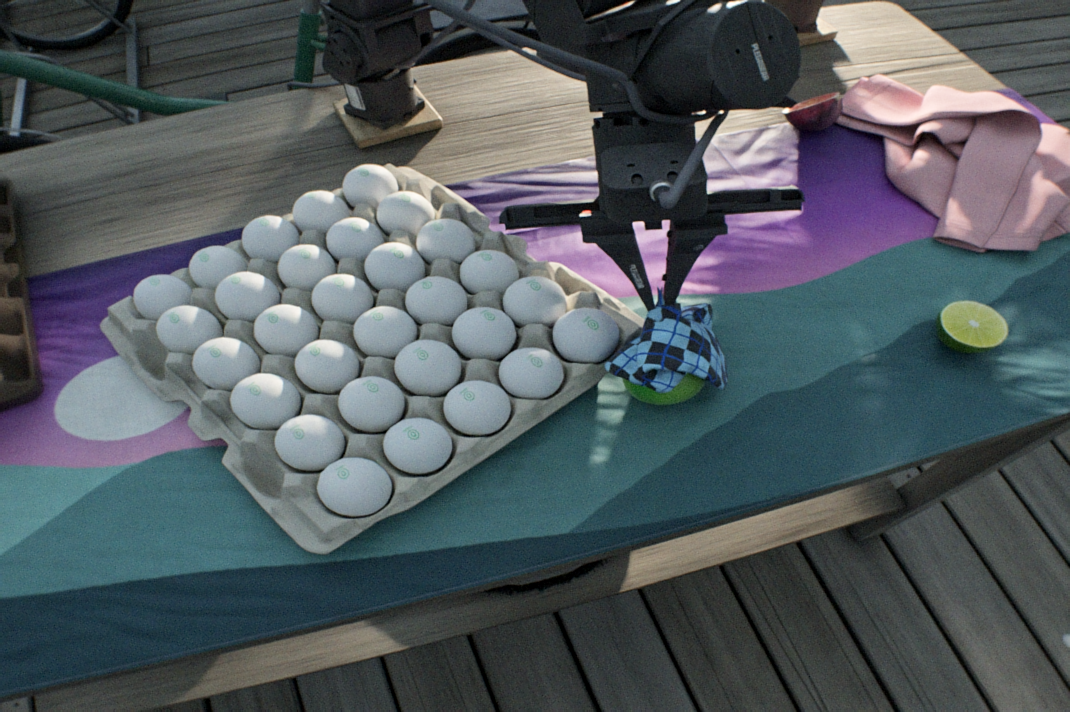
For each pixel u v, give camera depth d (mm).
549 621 1233
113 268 606
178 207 647
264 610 442
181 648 428
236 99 2076
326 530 438
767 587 1257
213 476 495
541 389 487
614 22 362
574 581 1042
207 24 2332
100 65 2216
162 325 502
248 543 468
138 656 425
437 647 1208
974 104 649
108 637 432
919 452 497
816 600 1241
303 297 534
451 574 455
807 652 1191
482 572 456
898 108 706
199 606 444
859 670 1170
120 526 474
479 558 461
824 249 604
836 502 1102
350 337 526
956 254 600
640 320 541
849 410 517
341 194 604
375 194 586
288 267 535
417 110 694
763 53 342
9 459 503
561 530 471
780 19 340
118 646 429
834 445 501
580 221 433
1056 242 607
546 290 511
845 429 508
